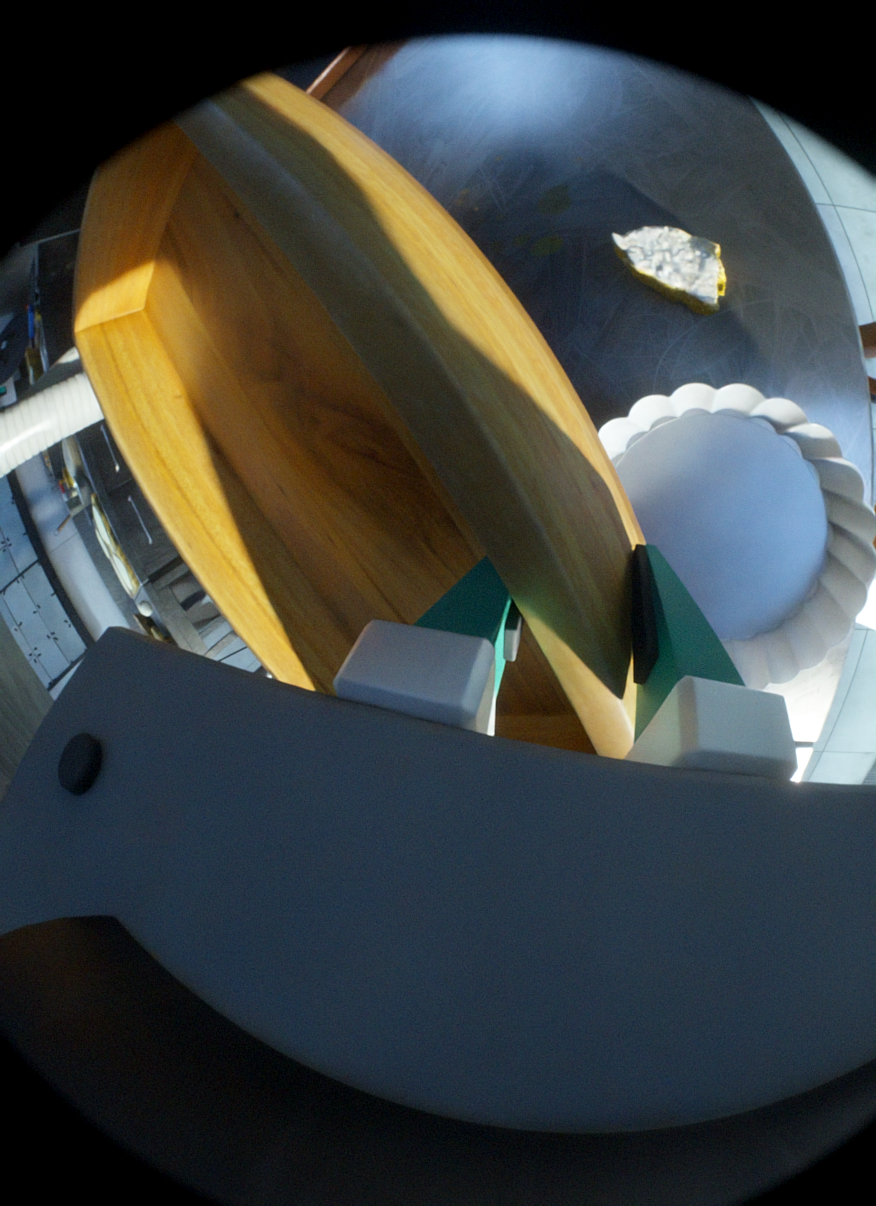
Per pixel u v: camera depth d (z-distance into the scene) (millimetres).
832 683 153
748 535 140
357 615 158
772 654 154
